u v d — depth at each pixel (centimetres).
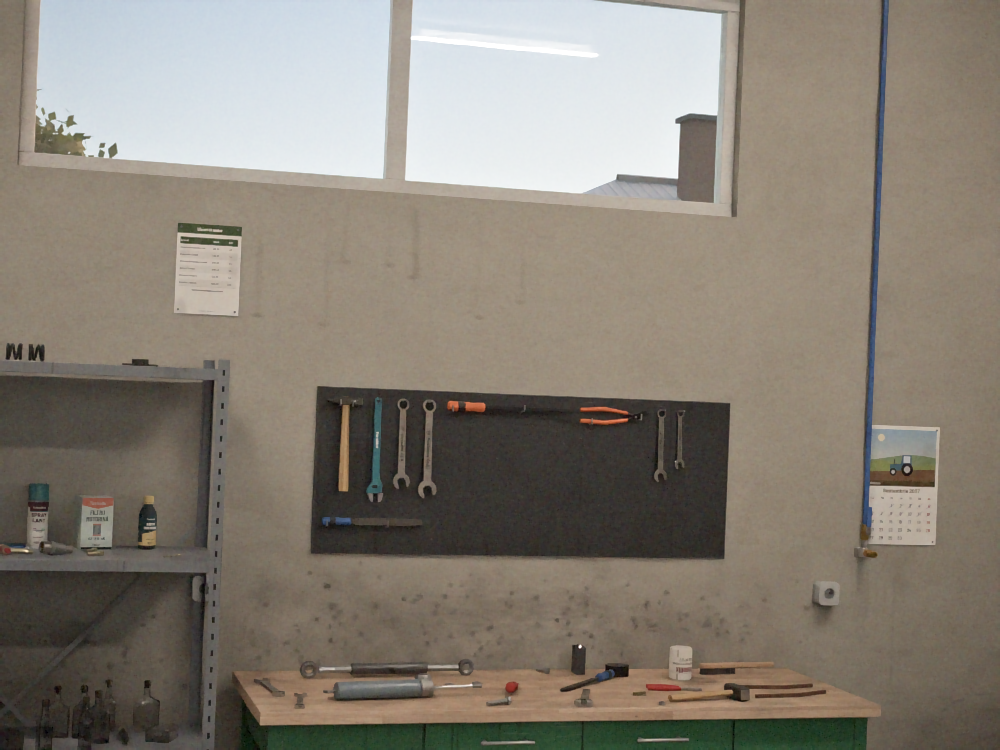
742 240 611.6
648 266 601.9
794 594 617.7
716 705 532.1
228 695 562.6
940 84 632.9
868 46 624.9
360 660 574.5
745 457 612.3
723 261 609.7
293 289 567.9
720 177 614.4
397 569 577.8
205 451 556.6
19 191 544.0
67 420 548.3
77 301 549.0
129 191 553.3
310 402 569.6
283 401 567.1
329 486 570.0
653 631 603.0
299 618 568.9
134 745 520.8
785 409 616.4
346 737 501.7
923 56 631.0
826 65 620.3
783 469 616.3
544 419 590.3
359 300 574.0
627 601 600.3
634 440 599.3
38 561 499.5
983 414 638.3
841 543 622.7
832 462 621.6
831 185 621.0
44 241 546.2
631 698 538.2
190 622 559.1
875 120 625.7
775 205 615.1
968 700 637.0
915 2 630.0
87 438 550.0
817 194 619.5
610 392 598.3
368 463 573.6
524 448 588.4
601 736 522.8
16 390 544.0
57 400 547.5
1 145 542.5
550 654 592.7
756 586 613.6
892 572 628.3
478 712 509.1
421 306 579.8
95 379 550.6
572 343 594.4
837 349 621.9
